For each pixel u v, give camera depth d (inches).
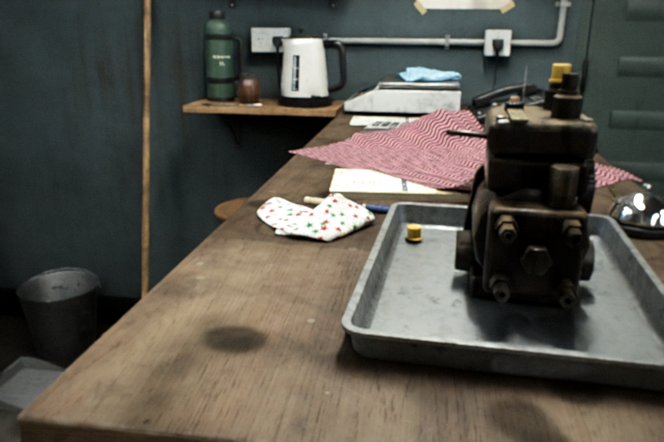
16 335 97.69
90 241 97.51
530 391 17.62
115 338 20.36
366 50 82.15
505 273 21.03
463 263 24.34
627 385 17.58
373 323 21.44
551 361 17.73
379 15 80.55
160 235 95.27
